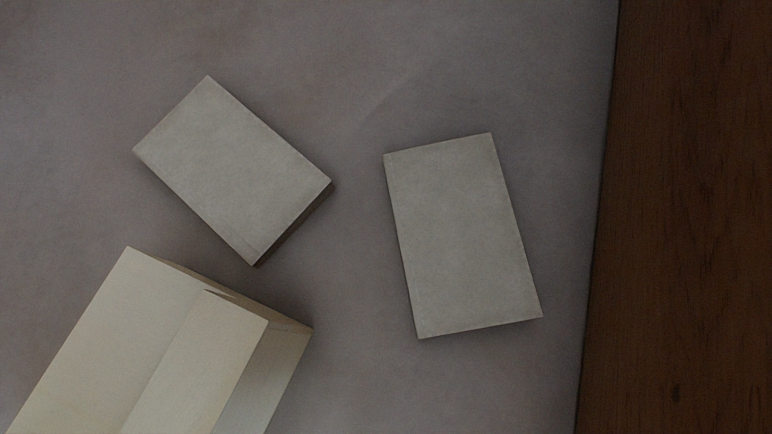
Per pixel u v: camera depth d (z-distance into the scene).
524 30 0.432
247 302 0.288
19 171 0.397
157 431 0.209
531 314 0.325
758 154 0.196
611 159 0.362
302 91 0.416
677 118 0.272
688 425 0.200
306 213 0.366
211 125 0.381
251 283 0.360
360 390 0.333
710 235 0.215
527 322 0.346
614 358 0.281
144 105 0.415
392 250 0.366
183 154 0.377
